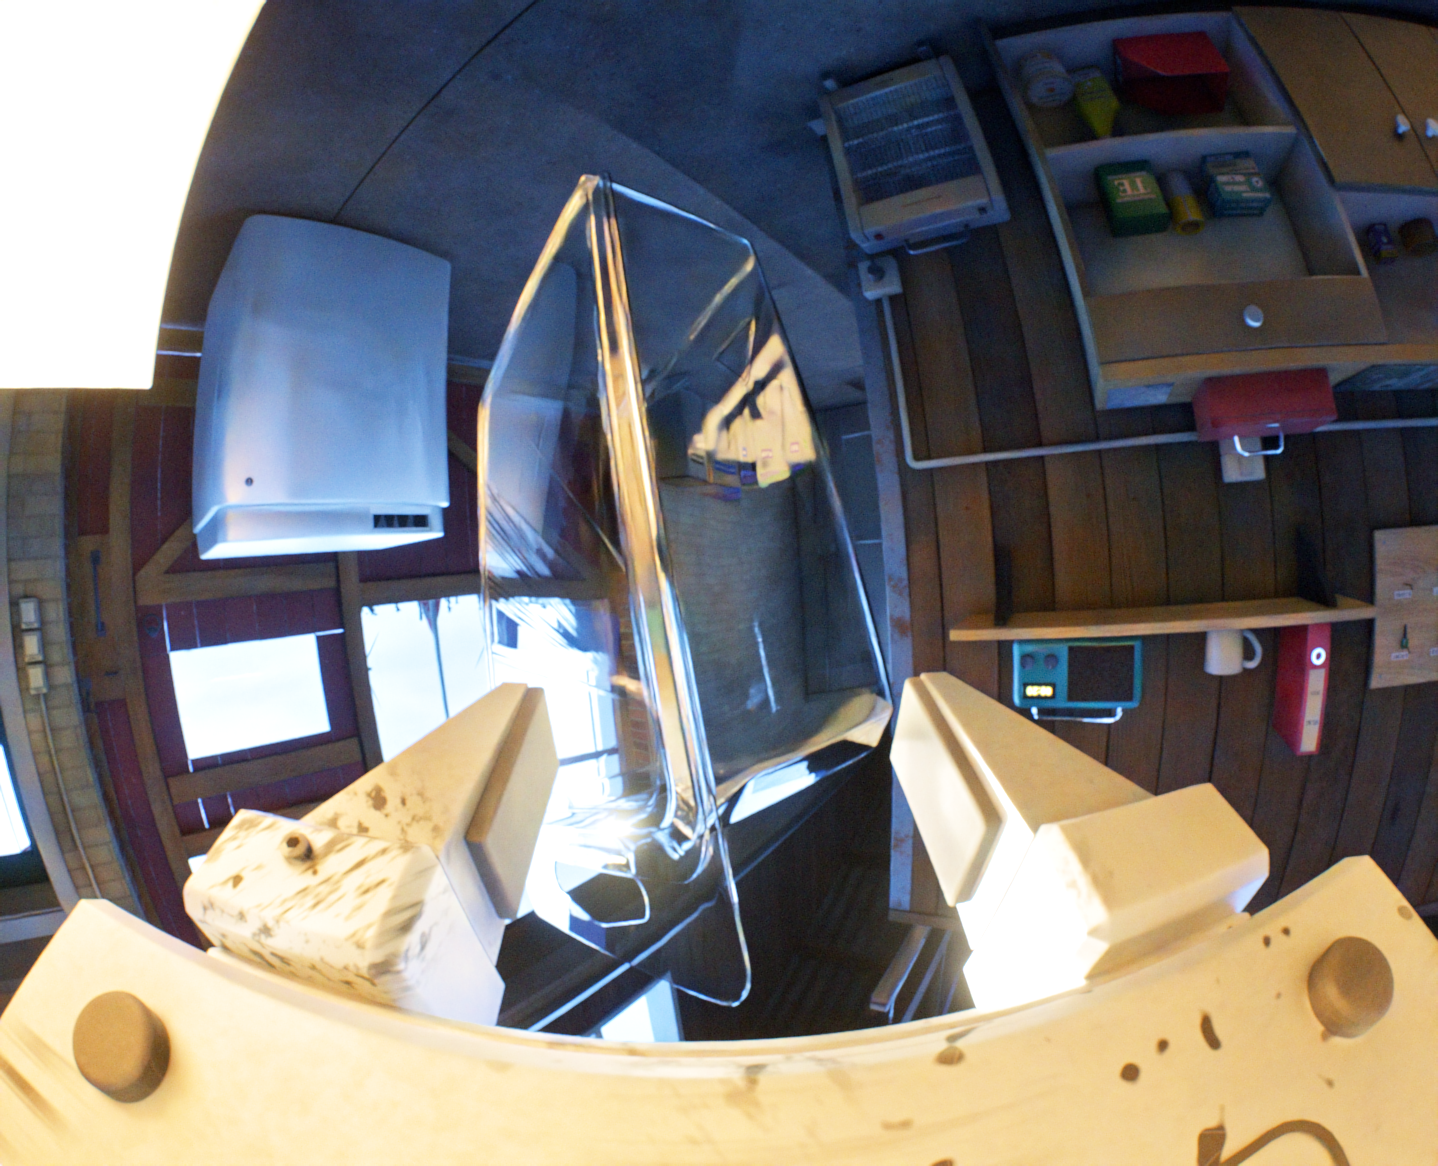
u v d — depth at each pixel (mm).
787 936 4493
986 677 1140
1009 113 963
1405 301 471
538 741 60
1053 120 895
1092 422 975
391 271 1439
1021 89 871
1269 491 760
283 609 1949
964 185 907
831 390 3981
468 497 2751
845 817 5562
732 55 942
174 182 139
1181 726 884
